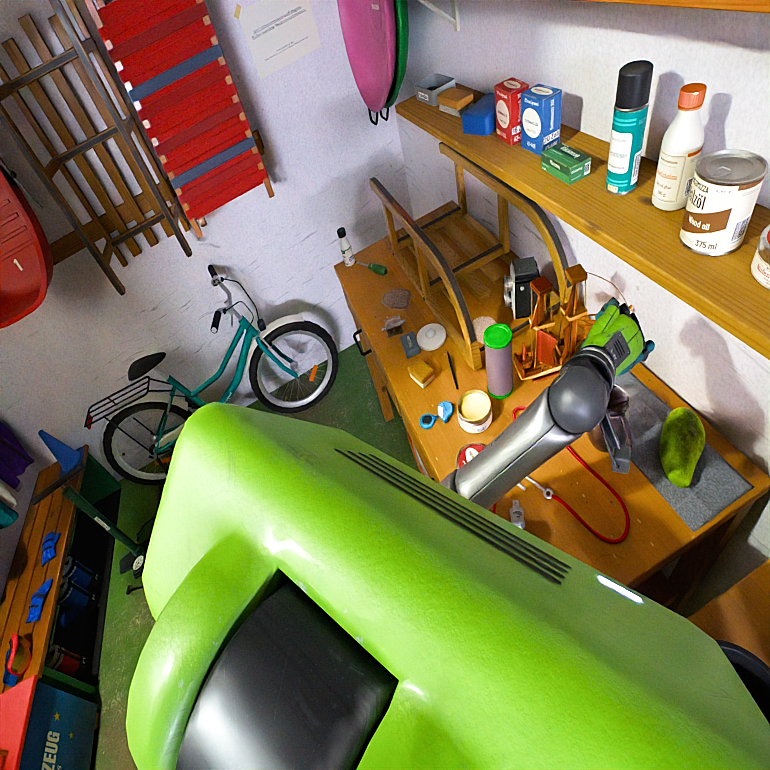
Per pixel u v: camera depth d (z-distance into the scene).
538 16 0.900
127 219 1.782
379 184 1.430
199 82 1.395
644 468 0.821
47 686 1.483
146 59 1.320
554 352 0.965
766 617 0.551
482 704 0.071
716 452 0.794
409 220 1.220
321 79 1.793
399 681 0.080
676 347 0.867
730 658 0.493
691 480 0.779
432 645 0.078
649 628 0.094
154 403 1.999
